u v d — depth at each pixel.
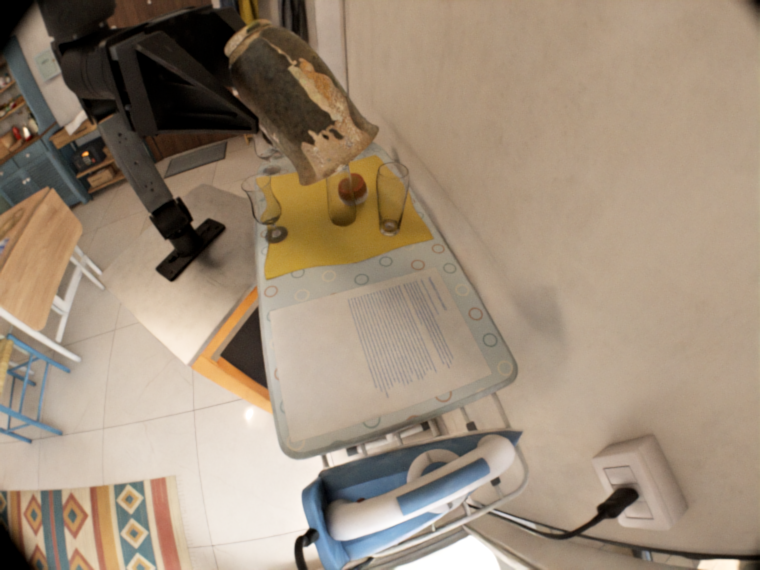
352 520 0.193
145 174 0.397
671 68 0.129
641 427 0.236
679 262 0.178
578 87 0.218
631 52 0.153
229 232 0.618
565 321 0.337
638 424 0.241
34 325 0.764
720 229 0.138
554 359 0.373
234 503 0.876
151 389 1.103
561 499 0.396
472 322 0.443
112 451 0.893
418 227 0.561
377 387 0.378
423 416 0.359
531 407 0.453
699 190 0.146
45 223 0.898
